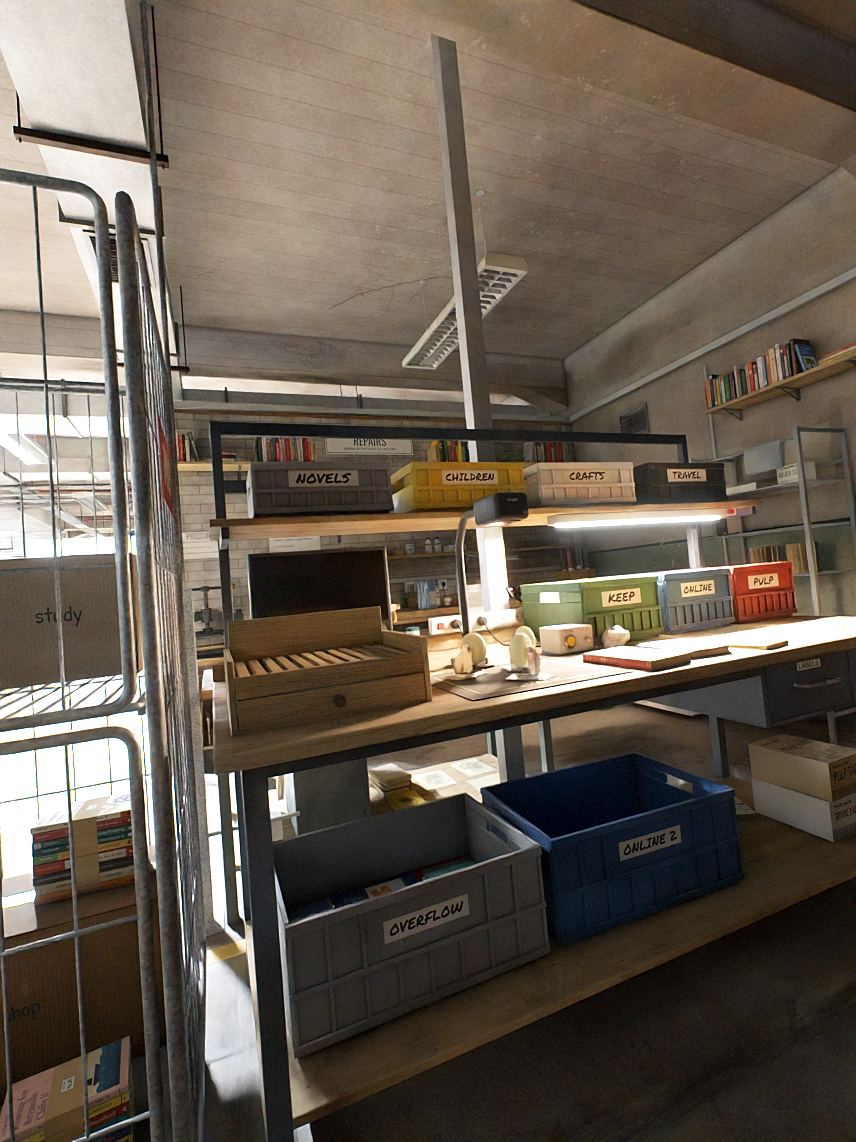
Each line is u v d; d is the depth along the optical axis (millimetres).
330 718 1000
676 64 2069
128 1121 716
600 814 1799
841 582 3303
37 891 1127
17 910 1116
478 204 3207
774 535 3674
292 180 2895
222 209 3064
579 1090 1138
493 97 2502
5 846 2624
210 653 3755
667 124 2744
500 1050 1251
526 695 1055
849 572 3258
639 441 2235
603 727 3716
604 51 1992
